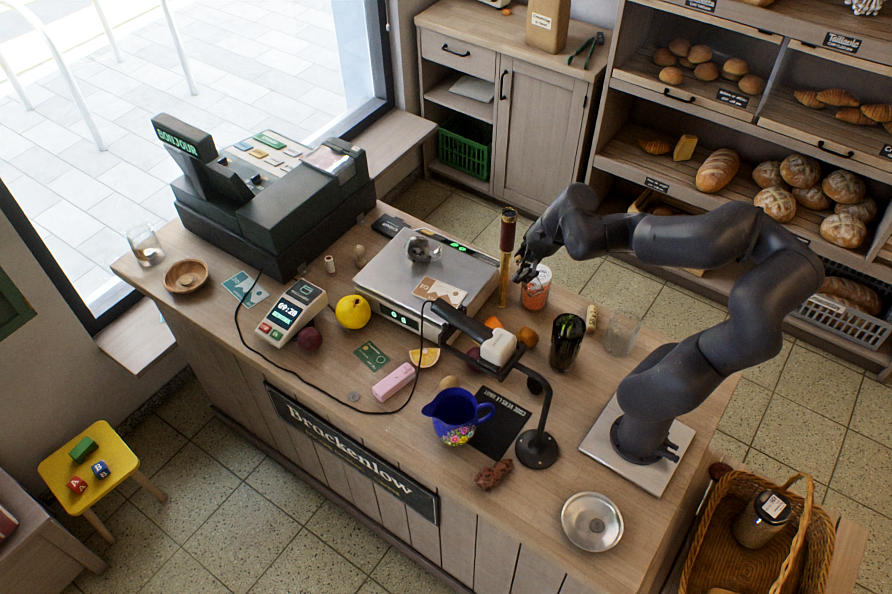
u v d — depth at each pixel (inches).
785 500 57.83
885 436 95.38
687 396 40.22
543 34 98.42
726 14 79.40
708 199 98.80
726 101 87.20
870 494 89.50
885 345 101.07
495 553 64.19
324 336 63.29
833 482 90.80
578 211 46.42
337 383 59.69
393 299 61.25
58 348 80.20
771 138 86.58
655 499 52.12
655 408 42.92
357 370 60.61
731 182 102.72
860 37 72.31
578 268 118.60
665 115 108.90
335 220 69.96
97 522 82.04
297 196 65.04
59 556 75.82
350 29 115.86
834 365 103.93
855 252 92.09
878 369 101.73
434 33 108.77
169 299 66.67
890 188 94.38
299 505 89.69
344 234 72.76
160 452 95.19
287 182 66.50
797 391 100.82
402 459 54.98
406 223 73.86
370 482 74.03
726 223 37.51
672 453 52.70
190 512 89.17
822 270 36.81
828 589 59.09
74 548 76.99
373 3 105.53
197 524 88.05
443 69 121.87
